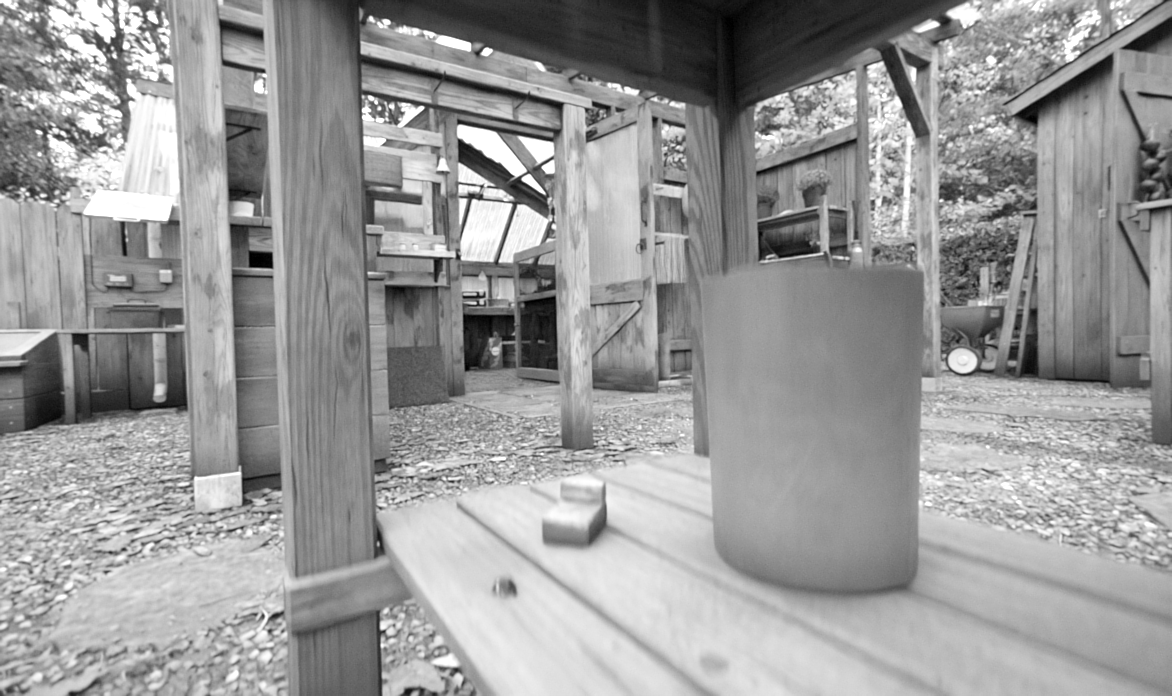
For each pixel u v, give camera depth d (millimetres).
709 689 237
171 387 3641
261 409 1483
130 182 3599
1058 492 1314
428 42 3490
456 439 2193
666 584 330
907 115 3266
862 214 3638
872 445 300
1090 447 1771
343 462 413
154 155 3870
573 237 1898
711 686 237
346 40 413
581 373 1917
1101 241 3572
